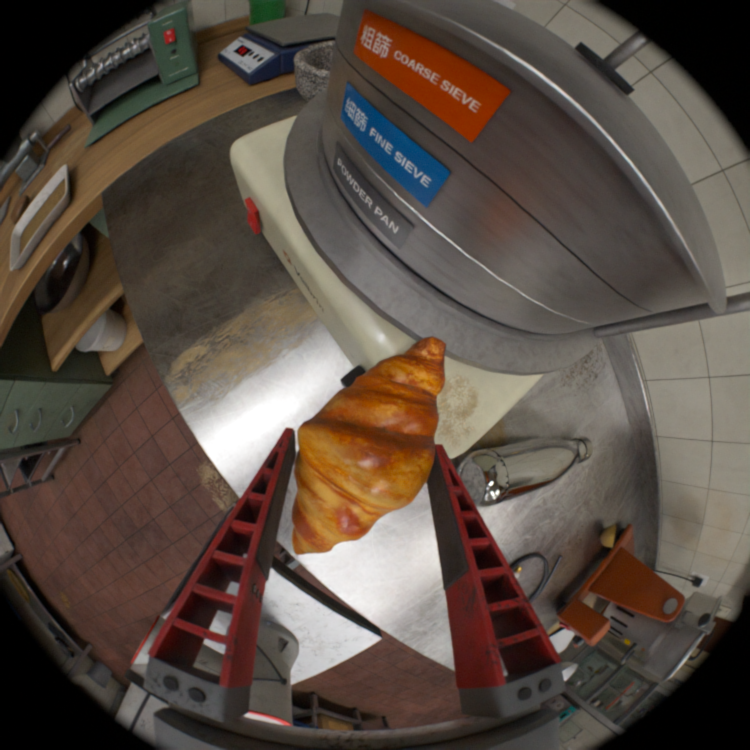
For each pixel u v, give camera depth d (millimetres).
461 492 108
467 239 103
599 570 390
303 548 127
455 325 166
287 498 297
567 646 415
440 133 66
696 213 51
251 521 92
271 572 363
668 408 343
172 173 272
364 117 81
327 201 153
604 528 423
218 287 290
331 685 1033
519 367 176
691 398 281
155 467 957
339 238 153
